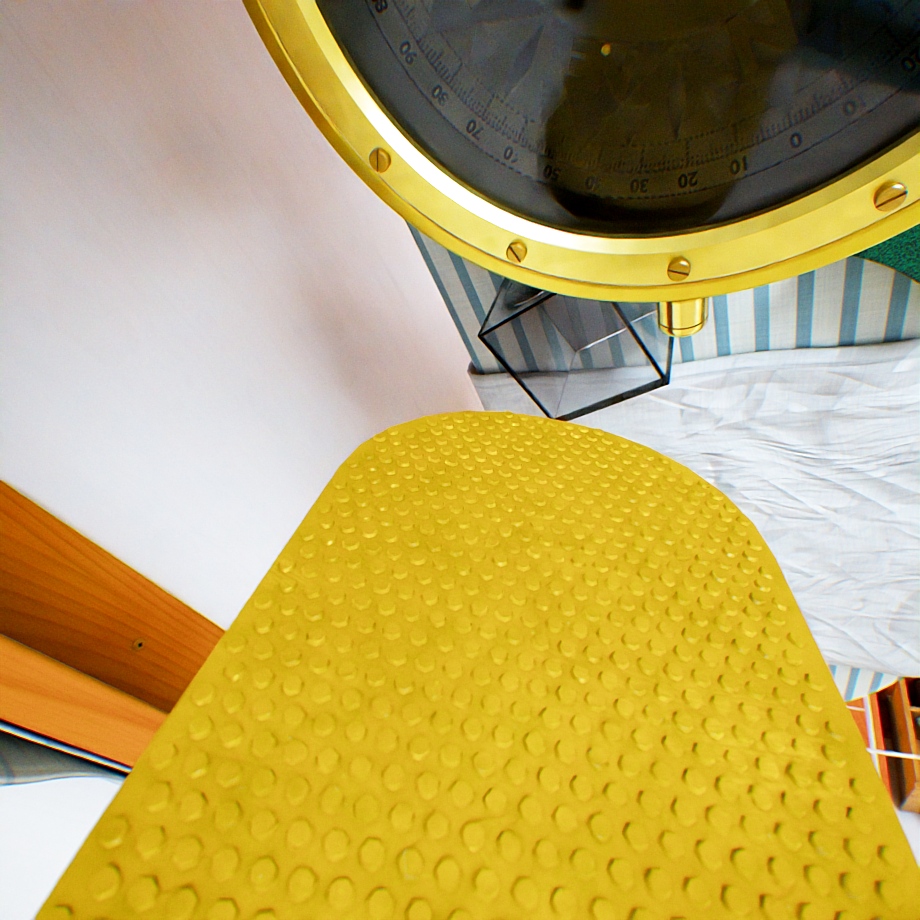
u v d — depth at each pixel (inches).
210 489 16.31
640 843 2.36
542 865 2.25
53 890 1.98
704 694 3.08
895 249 9.58
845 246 6.08
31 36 12.27
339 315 21.71
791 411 14.02
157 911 1.98
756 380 13.61
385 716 2.73
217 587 16.42
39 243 12.48
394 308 25.10
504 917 2.10
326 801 2.34
